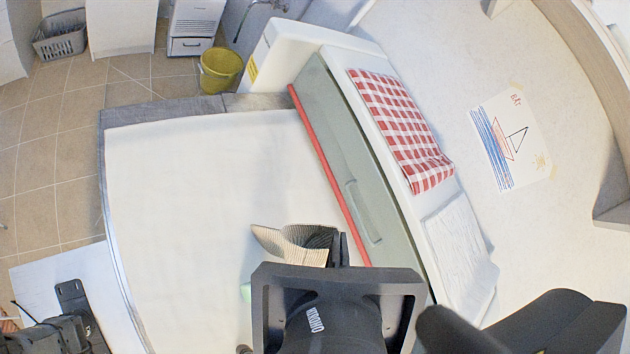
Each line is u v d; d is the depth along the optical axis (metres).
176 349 0.290
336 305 0.112
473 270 0.449
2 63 0.449
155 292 0.317
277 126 0.589
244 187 0.481
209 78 1.344
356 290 0.117
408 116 0.552
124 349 0.292
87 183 0.897
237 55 1.449
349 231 0.569
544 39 0.316
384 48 0.718
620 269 0.184
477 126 0.540
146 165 0.393
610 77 0.140
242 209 0.461
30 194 0.660
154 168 0.399
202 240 0.398
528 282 0.446
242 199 0.469
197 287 0.358
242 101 0.569
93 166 0.943
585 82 0.257
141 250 0.333
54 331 0.129
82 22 0.987
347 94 0.493
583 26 0.146
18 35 0.464
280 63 0.532
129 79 1.221
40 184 0.717
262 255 0.442
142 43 1.227
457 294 0.385
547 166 0.394
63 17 0.820
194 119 0.482
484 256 0.499
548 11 0.248
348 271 0.131
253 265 0.426
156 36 1.449
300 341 0.084
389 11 0.656
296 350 0.078
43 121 0.799
